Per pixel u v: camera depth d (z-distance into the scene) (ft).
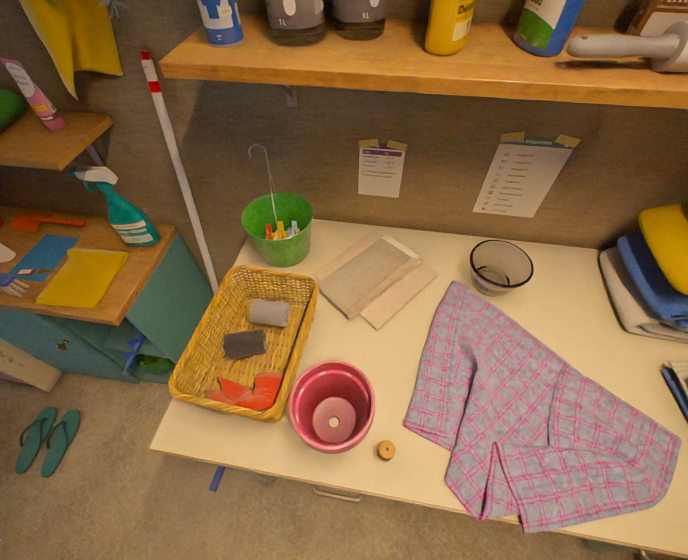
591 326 2.448
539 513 1.743
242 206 3.232
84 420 4.875
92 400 5.047
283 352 2.345
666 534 1.723
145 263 3.308
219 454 1.979
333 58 1.543
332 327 2.476
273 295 2.540
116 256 3.294
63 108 2.688
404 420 2.058
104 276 3.199
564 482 1.802
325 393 2.086
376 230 3.073
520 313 2.523
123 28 2.135
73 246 3.461
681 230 2.179
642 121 2.061
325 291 2.591
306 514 4.159
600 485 1.820
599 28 1.720
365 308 2.543
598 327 2.442
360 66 1.486
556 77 1.389
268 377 2.163
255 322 2.394
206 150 2.780
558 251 2.886
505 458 1.884
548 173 2.432
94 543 4.020
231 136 2.633
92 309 2.993
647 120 2.052
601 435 1.925
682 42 1.291
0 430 4.810
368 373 2.261
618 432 1.918
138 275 3.218
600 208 2.593
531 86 1.380
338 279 2.658
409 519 4.112
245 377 2.234
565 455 1.850
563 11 1.368
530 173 2.456
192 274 4.066
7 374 4.725
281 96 2.314
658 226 2.270
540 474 1.830
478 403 2.032
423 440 2.007
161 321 3.588
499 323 2.459
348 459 1.952
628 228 2.695
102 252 3.334
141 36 2.155
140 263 3.309
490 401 2.075
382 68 1.469
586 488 1.815
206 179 3.034
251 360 2.330
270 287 2.476
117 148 2.921
